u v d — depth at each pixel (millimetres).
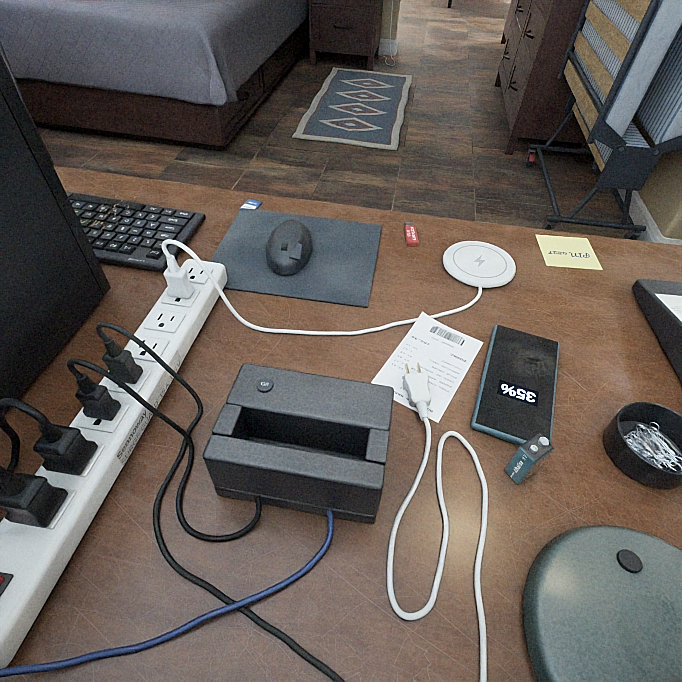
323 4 3206
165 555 339
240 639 309
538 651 298
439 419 436
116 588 327
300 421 356
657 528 373
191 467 390
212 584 331
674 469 398
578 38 2013
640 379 482
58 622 312
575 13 2062
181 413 429
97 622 313
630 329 535
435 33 4283
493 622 322
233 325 513
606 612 307
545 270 608
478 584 334
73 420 387
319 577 336
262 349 489
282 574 337
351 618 319
